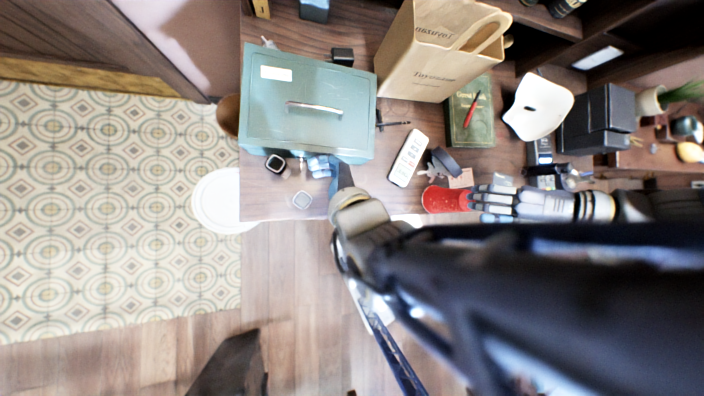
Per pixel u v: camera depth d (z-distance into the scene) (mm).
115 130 945
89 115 917
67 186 889
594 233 70
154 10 533
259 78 324
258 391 934
